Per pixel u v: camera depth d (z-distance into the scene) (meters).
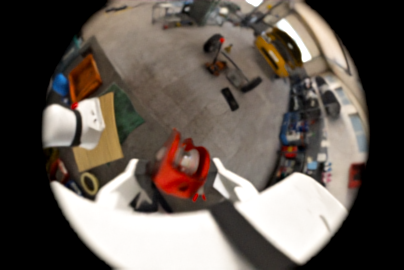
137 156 0.319
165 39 1.215
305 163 1.319
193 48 1.449
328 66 1.655
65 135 0.068
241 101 1.772
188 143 0.106
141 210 0.188
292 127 2.480
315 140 1.719
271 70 2.935
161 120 1.141
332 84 1.535
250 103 1.892
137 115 0.332
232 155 1.545
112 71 0.272
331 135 1.229
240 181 0.056
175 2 1.384
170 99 1.211
